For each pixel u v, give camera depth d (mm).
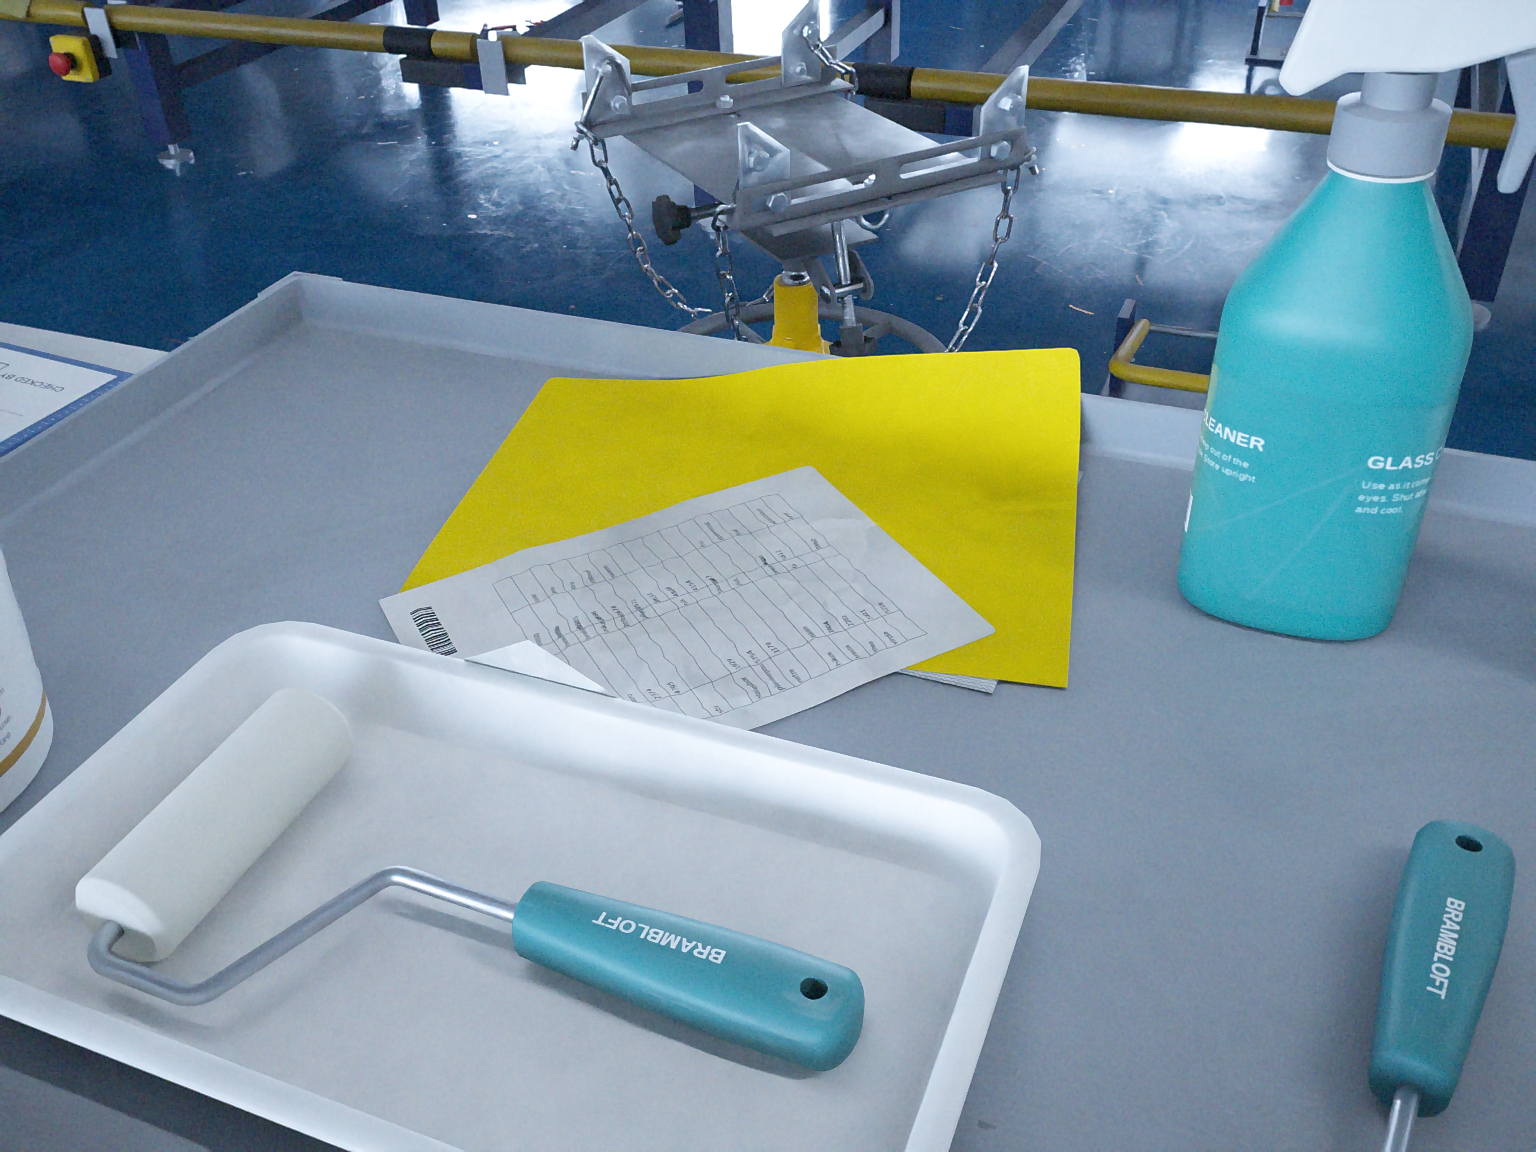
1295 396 499
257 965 414
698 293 2917
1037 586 585
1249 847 466
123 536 644
